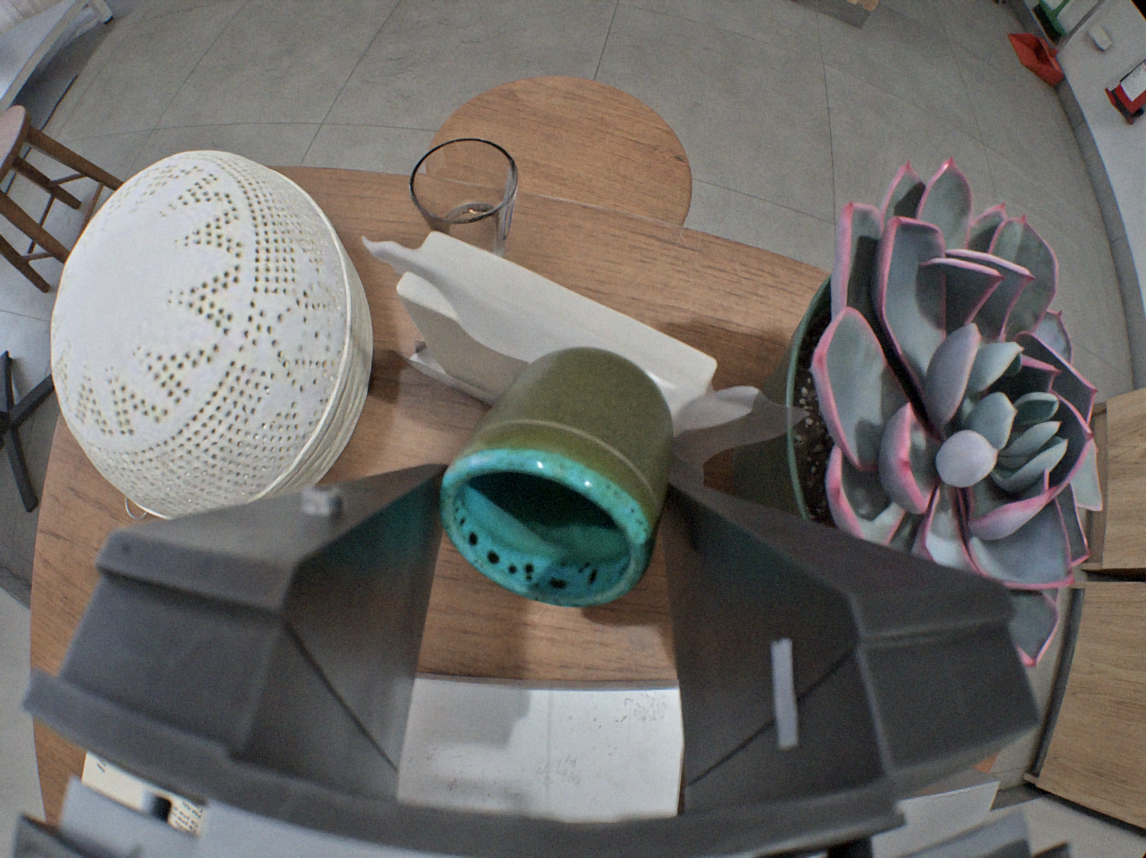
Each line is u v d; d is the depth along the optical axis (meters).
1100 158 1.113
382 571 0.078
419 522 0.104
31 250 0.855
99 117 1.063
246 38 1.110
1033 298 0.147
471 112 0.550
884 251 0.119
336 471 0.251
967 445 0.119
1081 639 0.823
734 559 0.083
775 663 0.062
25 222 0.680
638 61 1.109
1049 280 0.137
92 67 1.111
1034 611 0.121
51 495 0.239
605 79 1.093
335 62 1.087
